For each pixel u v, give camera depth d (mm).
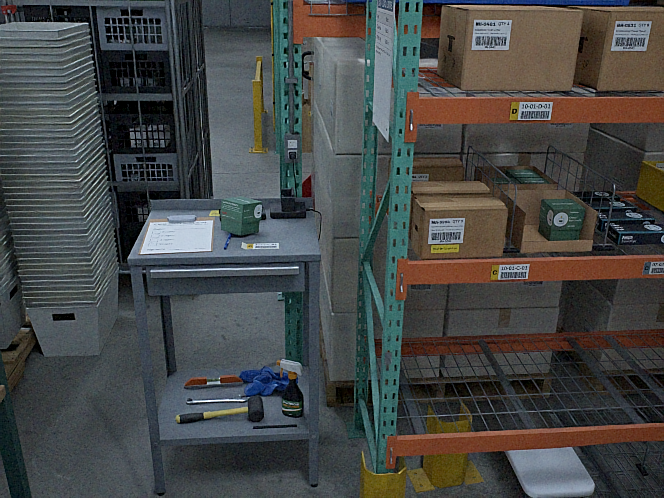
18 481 1828
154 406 2220
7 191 2854
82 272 3030
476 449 2091
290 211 2337
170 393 2533
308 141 6948
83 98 2956
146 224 2273
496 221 1818
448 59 1864
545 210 1977
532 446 2108
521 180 2187
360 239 2397
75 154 2820
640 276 1897
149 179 3802
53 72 2679
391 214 1755
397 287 1837
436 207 1805
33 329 3255
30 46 2628
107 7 3229
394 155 1692
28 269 3004
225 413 2380
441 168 2198
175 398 2503
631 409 2225
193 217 2305
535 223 2098
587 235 1930
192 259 2021
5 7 3130
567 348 2672
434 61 2386
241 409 2391
